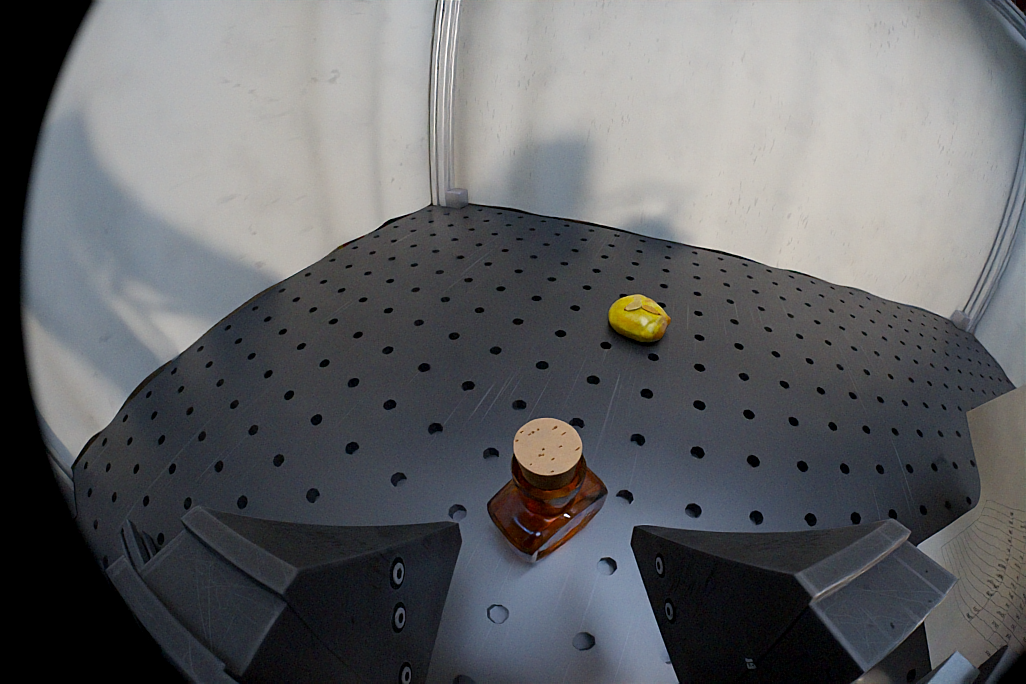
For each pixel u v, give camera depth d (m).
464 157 0.657
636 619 0.114
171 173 0.132
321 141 0.359
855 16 0.311
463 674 0.070
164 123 0.100
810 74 0.400
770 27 0.384
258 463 0.133
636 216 0.618
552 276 0.446
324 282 0.365
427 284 0.391
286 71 0.244
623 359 0.316
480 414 0.237
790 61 0.406
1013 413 0.090
